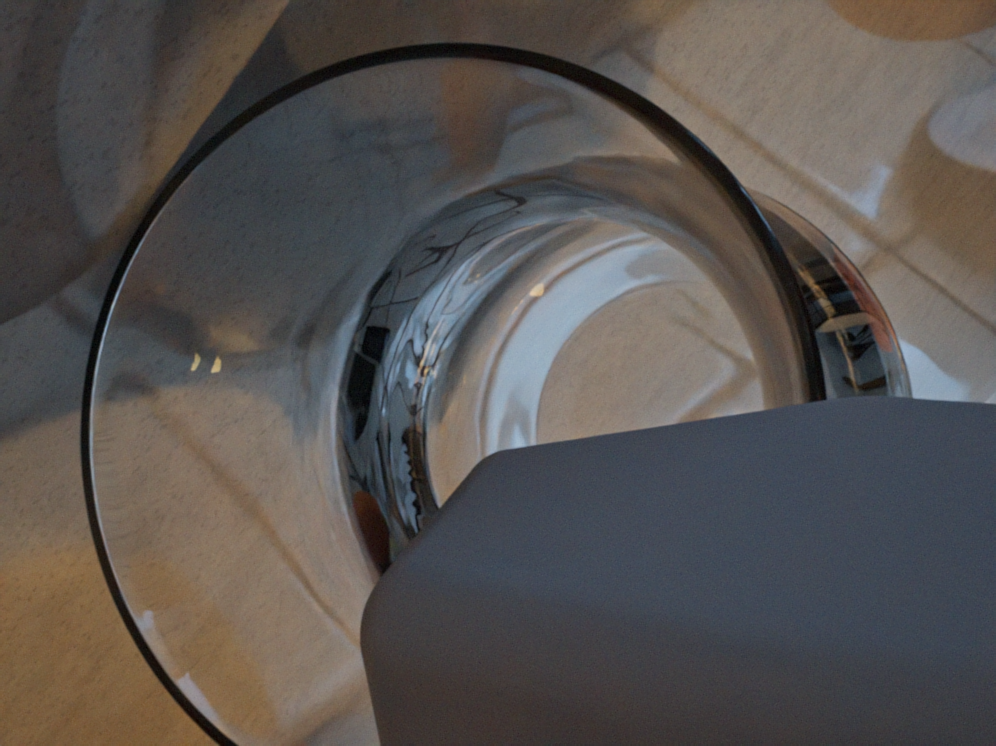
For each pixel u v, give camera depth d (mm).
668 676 105
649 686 106
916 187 390
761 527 113
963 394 617
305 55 176
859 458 116
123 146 163
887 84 327
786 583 106
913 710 94
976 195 439
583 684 110
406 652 121
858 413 121
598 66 229
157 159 169
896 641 98
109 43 153
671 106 256
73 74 152
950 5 326
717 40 253
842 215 359
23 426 180
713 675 103
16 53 145
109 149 162
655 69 243
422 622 120
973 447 112
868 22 298
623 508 121
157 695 249
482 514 127
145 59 158
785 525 112
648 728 106
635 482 124
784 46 275
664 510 119
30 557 198
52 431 185
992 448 112
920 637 97
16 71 146
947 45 341
